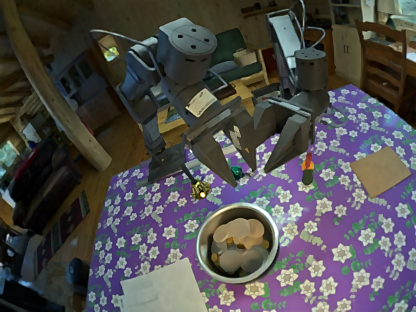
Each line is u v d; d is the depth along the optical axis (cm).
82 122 232.9
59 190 222.2
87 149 226.6
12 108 359.9
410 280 17.9
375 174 43.0
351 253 32.3
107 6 198.5
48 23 202.7
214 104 25.0
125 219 67.0
